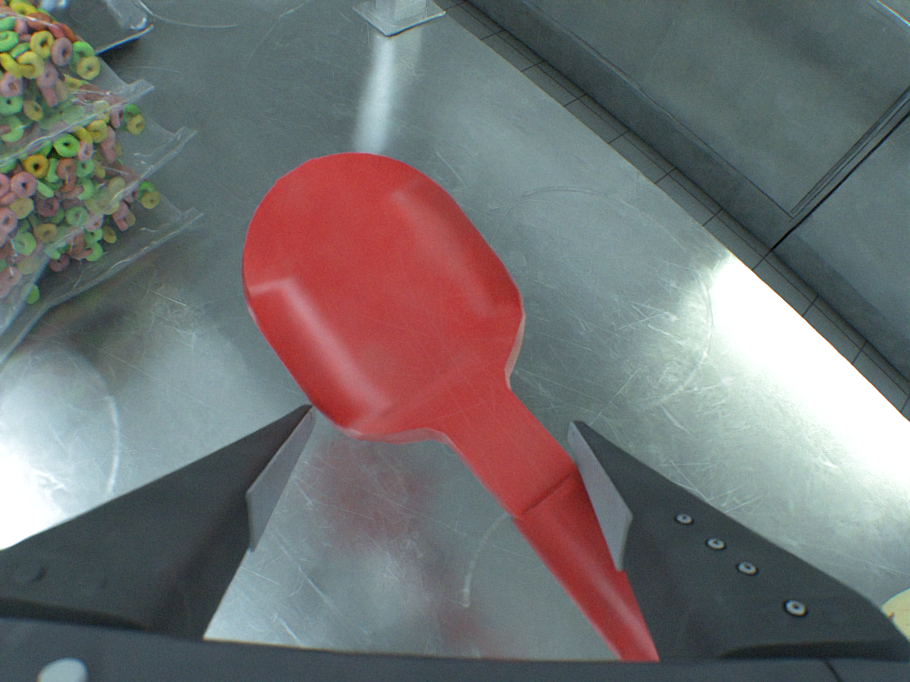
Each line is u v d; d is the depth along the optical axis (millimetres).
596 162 478
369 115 458
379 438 195
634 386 386
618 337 402
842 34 1198
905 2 1062
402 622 296
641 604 120
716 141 1603
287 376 347
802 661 77
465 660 76
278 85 457
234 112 436
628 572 130
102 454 306
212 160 411
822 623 91
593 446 173
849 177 1372
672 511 131
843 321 1671
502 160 460
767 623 91
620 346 399
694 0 1409
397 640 292
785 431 391
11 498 286
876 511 375
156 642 73
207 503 120
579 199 455
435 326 201
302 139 434
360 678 71
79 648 70
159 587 91
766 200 1611
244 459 145
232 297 364
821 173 1425
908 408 1568
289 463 162
